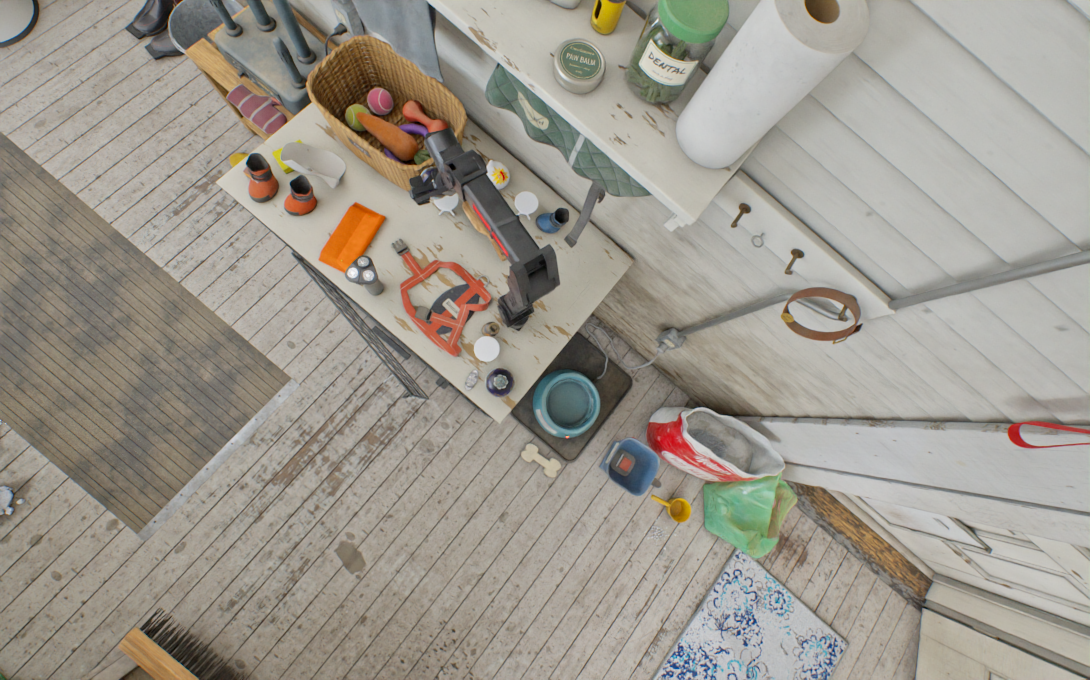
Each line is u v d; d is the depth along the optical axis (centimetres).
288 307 175.6
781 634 182.7
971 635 172.6
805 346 111.8
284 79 138.7
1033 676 152.6
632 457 178.7
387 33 101.4
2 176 167.3
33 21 178.4
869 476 137.3
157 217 173.8
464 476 174.9
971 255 67.1
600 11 66.0
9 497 150.0
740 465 167.4
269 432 166.7
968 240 65.8
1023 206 58.0
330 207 121.1
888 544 197.0
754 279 104.6
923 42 51.7
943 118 55.7
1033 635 159.0
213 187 179.1
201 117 183.3
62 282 164.4
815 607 187.8
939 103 54.9
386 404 175.0
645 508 183.8
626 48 70.0
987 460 96.0
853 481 145.6
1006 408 84.8
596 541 178.5
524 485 178.0
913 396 99.7
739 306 117.6
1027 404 81.4
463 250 124.9
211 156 181.2
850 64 58.3
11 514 150.0
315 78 110.1
